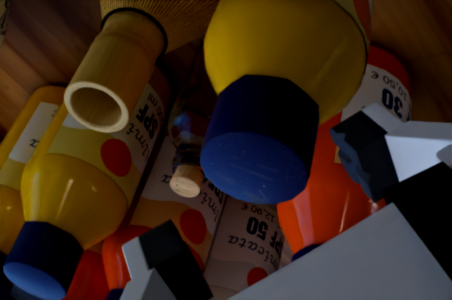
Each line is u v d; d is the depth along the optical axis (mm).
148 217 363
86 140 334
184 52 381
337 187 278
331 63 217
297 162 197
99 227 331
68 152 328
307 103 209
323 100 219
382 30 336
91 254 395
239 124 196
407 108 326
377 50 337
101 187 326
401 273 108
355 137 159
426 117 373
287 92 205
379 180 161
